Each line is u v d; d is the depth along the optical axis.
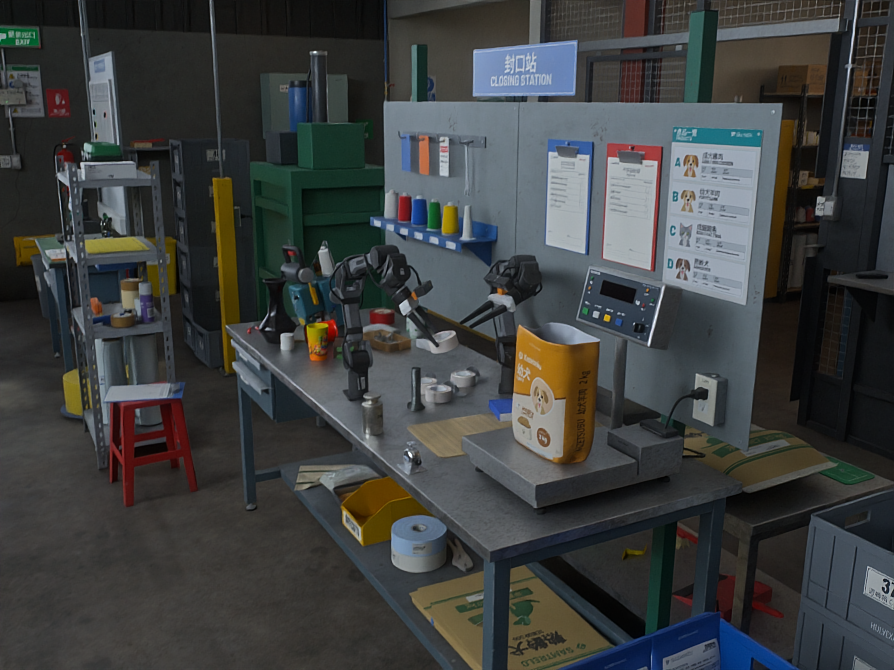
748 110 2.061
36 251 7.657
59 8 7.636
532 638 2.627
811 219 8.033
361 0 8.905
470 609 2.775
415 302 2.527
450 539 3.300
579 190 2.658
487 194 3.153
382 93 9.201
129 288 4.626
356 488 3.665
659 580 2.560
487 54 3.043
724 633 2.012
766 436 2.578
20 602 3.181
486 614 1.974
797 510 2.389
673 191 2.310
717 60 7.666
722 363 2.230
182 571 3.398
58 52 7.675
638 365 2.523
